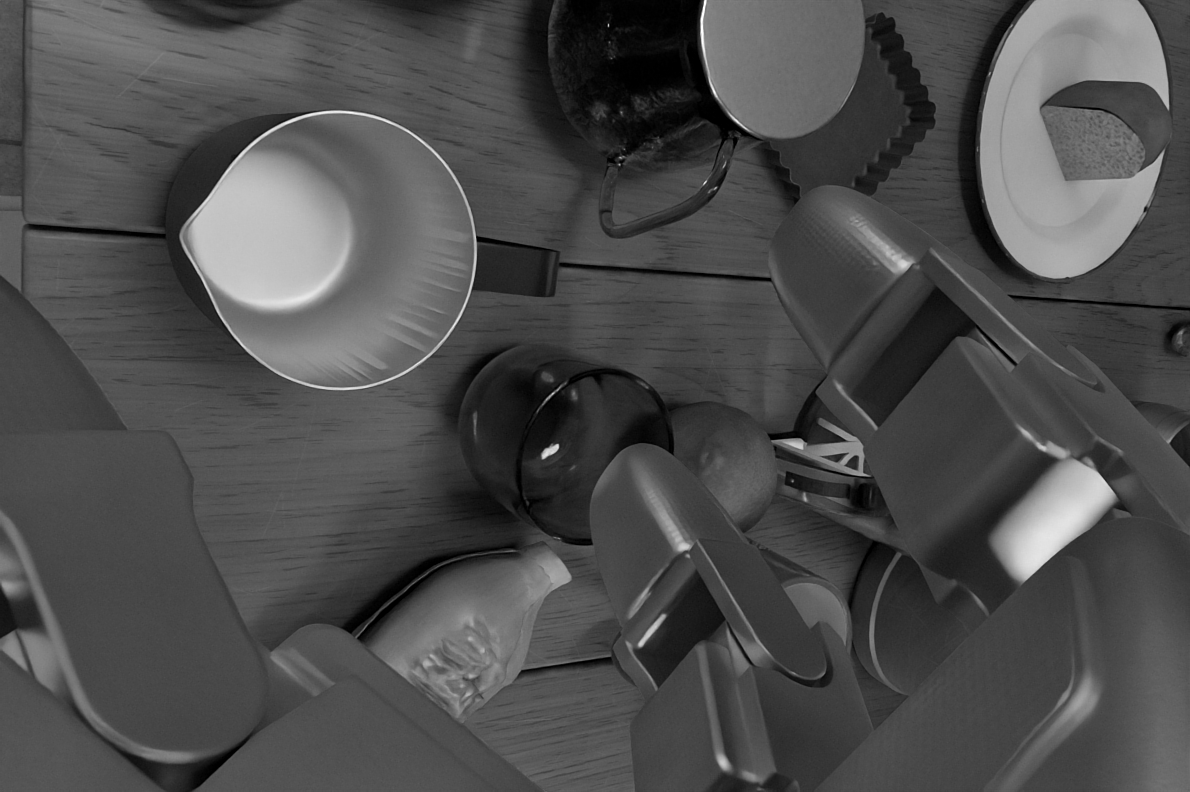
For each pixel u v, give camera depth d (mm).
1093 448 107
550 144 488
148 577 63
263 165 424
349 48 433
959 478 113
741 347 571
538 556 495
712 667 145
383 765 62
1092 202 693
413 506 490
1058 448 109
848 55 411
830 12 402
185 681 59
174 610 62
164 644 60
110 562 62
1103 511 113
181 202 356
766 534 609
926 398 125
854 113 578
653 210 525
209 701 58
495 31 464
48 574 59
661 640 171
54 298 396
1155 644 71
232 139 343
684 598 166
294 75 424
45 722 53
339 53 431
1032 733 71
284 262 436
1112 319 737
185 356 424
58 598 58
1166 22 701
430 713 70
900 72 581
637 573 170
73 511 64
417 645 450
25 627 58
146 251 409
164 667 59
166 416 425
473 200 474
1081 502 112
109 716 54
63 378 75
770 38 390
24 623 59
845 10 406
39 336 77
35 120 381
